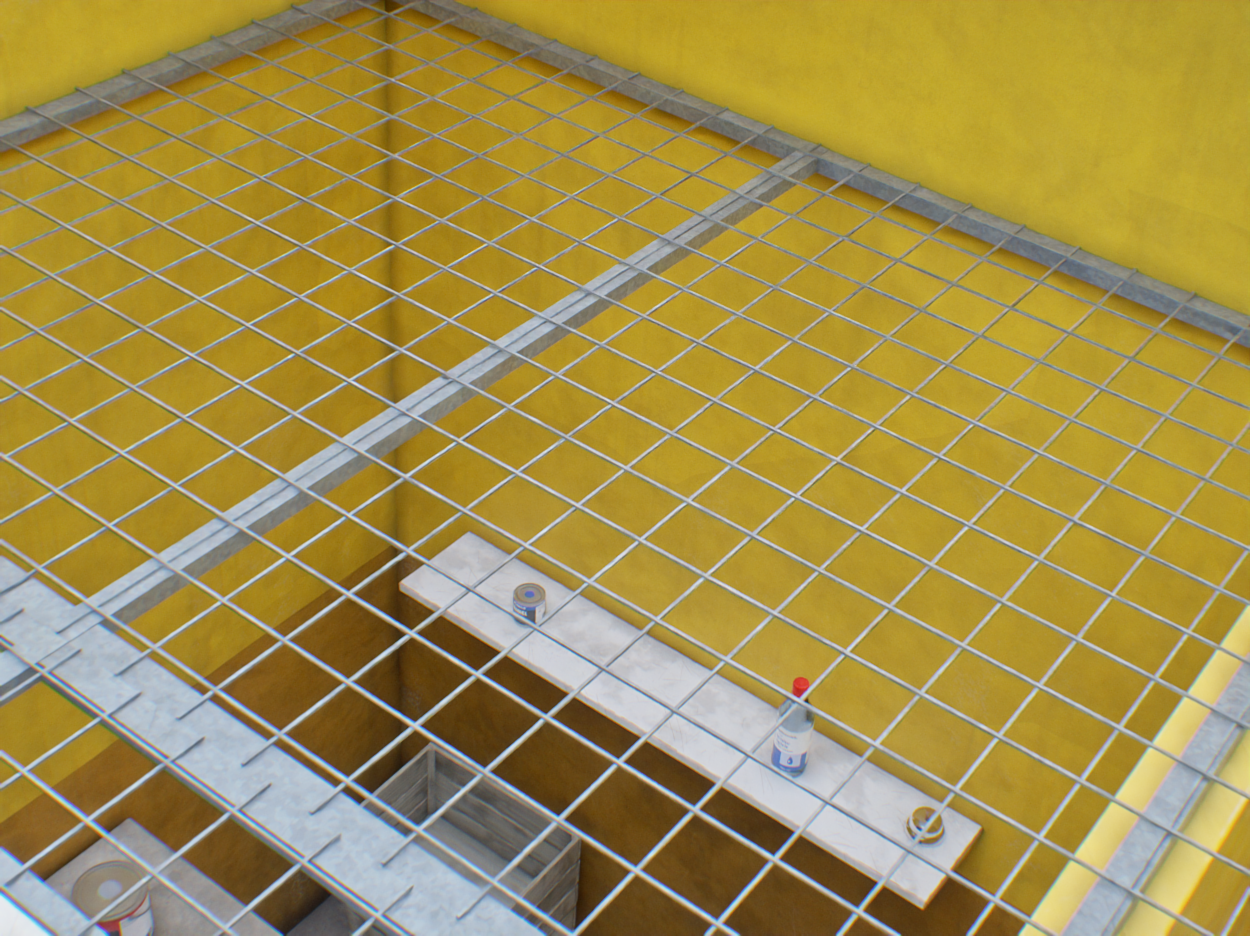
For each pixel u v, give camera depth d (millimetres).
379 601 4438
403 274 3916
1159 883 1824
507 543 4119
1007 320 2985
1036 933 1760
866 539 3410
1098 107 2709
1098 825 1882
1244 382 2764
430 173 2860
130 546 3584
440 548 4294
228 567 3877
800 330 3278
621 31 3223
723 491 3596
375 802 1784
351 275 3829
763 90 3085
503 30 3332
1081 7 2654
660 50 3187
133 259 3277
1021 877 3561
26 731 3546
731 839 4095
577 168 3445
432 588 4016
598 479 3818
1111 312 2674
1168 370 2838
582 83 3338
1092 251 2827
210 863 4277
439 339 3940
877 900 3870
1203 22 2549
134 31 3065
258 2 3281
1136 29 2616
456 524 4210
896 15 2855
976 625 3334
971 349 3058
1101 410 2950
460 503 4163
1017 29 2735
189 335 3482
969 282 2999
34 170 3005
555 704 4288
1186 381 2530
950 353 3089
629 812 4298
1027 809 3466
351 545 4237
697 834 4168
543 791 4489
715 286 3360
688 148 3249
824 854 3912
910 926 3840
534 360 3774
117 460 3454
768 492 3517
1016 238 2840
